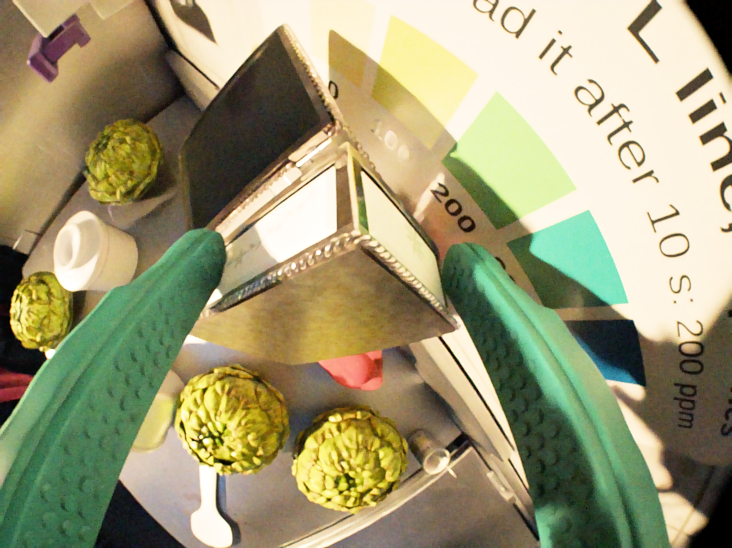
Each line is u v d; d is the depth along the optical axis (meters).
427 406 0.299
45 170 0.269
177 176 0.342
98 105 0.267
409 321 0.070
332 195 0.055
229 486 0.287
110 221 0.336
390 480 0.203
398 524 0.260
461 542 0.247
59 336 0.271
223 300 0.067
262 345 0.097
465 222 0.097
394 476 0.203
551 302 0.073
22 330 0.222
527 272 0.079
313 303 0.062
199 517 0.274
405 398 0.301
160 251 0.328
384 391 0.303
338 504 0.203
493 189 0.072
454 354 0.216
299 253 0.054
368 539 0.257
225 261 0.083
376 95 0.086
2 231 0.252
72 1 0.053
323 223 0.053
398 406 0.300
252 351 0.106
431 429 0.295
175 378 0.289
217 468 0.206
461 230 0.102
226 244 0.091
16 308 0.224
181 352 0.312
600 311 0.051
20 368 0.897
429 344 0.212
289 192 0.070
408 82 0.069
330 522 0.278
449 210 0.101
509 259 0.085
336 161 0.059
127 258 0.297
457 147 0.073
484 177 0.072
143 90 0.310
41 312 0.239
